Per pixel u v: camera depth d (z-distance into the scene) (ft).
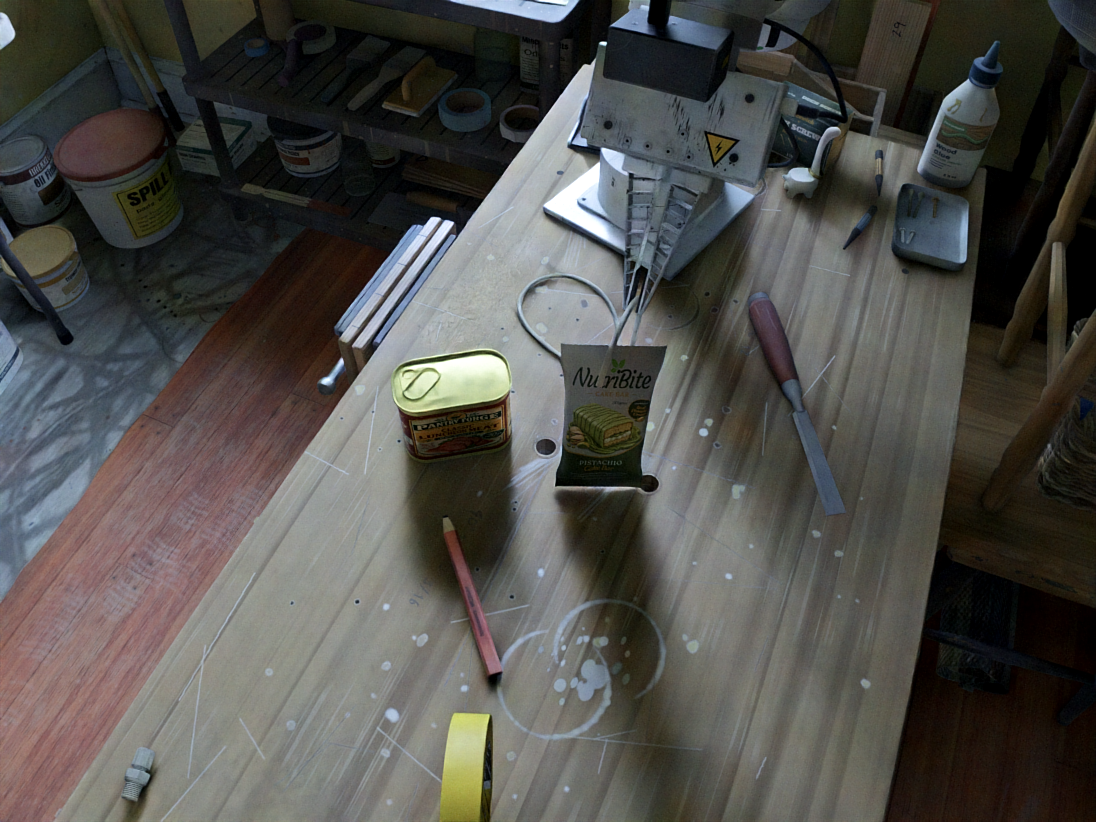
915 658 2.182
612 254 3.129
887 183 3.402
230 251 6.936
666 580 2.334
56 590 5.068
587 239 3.178
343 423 2.660
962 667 4.689
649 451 2.597
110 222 6.708
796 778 1.998
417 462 2.572
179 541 5.299
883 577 2.331
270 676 2.159
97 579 5.123
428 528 2.434
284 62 6.194
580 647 2.216
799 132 3.359
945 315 2.949
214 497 5.503
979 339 4.228
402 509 2.472
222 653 2.194
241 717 2.090
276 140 6.736
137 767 1.960
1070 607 4.989
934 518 2.445
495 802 1.972
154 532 5.336
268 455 5.710
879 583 2.320
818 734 2.065
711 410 2.692
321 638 2.226
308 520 2.447
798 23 2.550
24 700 4.627
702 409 2.695
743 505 2.479
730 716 2.098
